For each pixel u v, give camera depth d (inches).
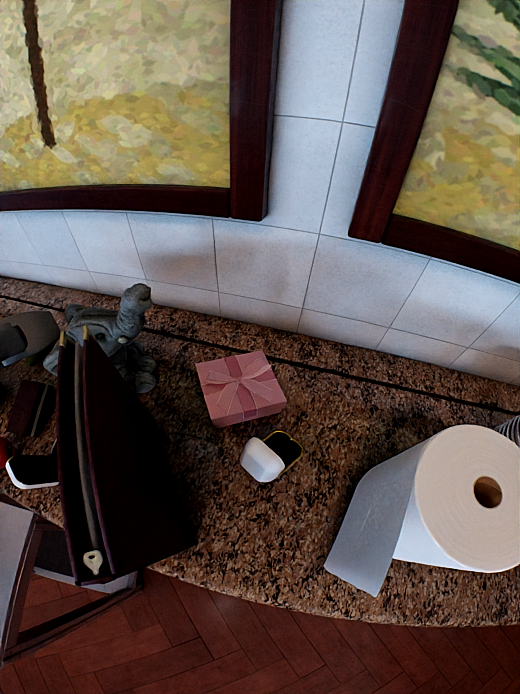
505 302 16.98
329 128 11.83
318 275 20.50
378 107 10.23
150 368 21.85
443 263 16.46
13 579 12.32
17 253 27.34
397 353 25.08
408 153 10.74
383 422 20.38
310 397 21.73
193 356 24.00
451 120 9.12
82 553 5.41
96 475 6.59
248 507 15.90
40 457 15.82
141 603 32.46
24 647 10.58
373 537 10.32
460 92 7.91
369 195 13.21
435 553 8.58
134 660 25.73
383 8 6.12
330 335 25.69
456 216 13.01
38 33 7.72
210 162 14.35
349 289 20.75
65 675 21.77
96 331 15.21
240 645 29.09
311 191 15.24
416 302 19.79
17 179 17.46
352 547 11.61
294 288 22.22
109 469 7.62
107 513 6.14
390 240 15.04
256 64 8.86
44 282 31.01
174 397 21.11
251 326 26.87
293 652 28.44
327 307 22.94
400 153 10.87
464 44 6.09
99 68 9.91
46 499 14.83
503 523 8.58
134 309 14.44
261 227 18.33
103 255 24.44
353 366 24.07
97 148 14.52
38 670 21.24
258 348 24.98
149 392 21.27
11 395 19.92
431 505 9.37
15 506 15.93
